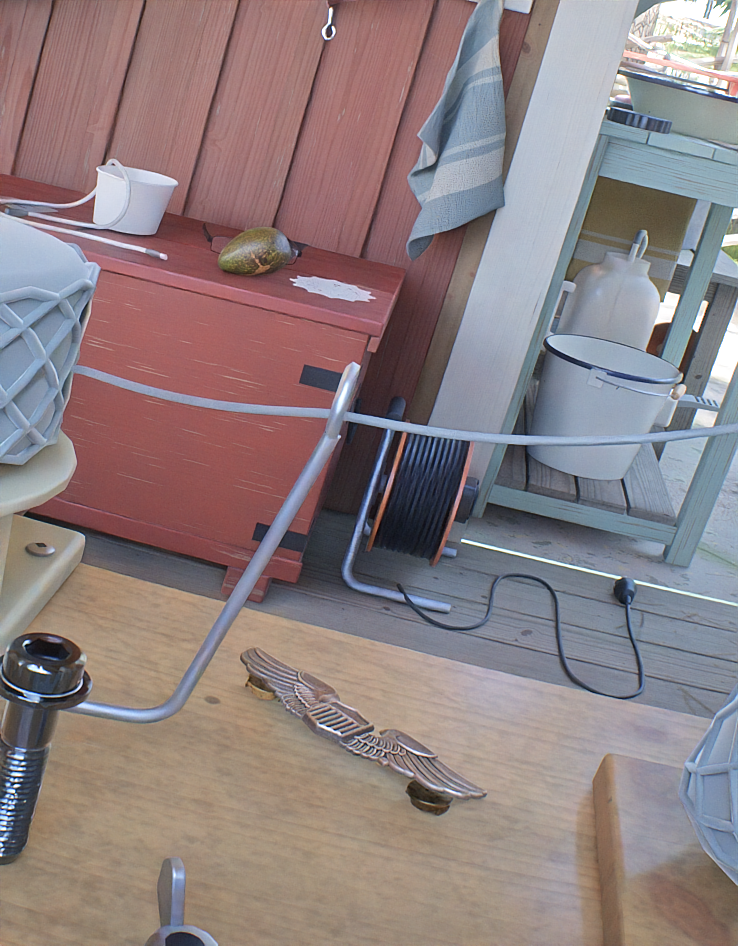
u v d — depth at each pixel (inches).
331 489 89.91
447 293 85.74
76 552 14.75
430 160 81.76
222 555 72.89
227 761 11.82
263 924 9.58
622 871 10.39
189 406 71.93
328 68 84.72
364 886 10.30
